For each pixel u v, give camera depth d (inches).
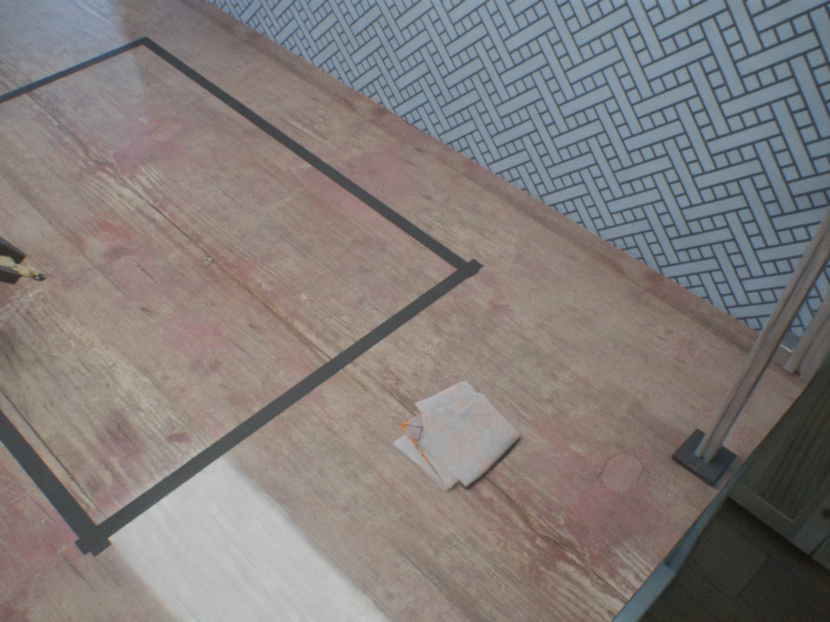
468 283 49.25
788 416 64.28
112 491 39.09
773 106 39.35
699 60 40.86
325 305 47.67
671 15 40.66
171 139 58.01
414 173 56.25
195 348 45.19
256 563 36.87
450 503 39.21
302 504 38.94
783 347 44.74
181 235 51.32
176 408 42.44
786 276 43.92
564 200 52.98
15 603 35.31
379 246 51.20
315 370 44.41
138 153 56.81
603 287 49.37
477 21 50.16
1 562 36.54
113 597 35.62
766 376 45.10
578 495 39.72
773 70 38.41
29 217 52.02
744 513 76.73
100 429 41.43
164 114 60.04
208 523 38.12
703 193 44.93
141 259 49.77
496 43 50.00
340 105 61.52
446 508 39.03
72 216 52.21
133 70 63.88
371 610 35.58
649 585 62.07
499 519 38.72
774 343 33.67
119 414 42.08
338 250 50.84
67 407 42.28
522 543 37.93
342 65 62.49
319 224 52.42
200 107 60.78
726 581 72.13
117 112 60.02
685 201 46.09
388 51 57.72
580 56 45.98
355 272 49.58
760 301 46.03
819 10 35.52
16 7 69.94
